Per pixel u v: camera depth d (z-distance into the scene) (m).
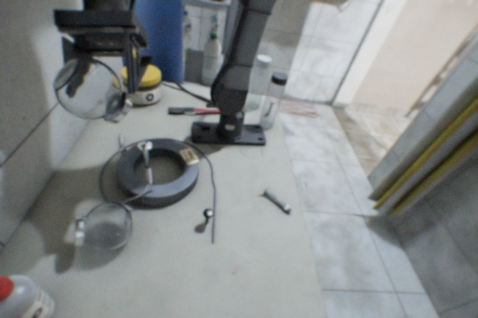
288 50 2.111
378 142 2.186
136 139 0.587
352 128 2.278
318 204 1.579
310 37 2.039
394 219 1.531
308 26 1.981
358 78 2.258
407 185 1.241
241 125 0.608
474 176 1.108
